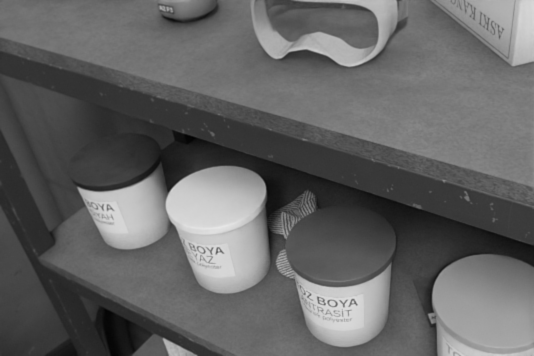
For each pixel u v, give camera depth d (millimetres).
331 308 872
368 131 553
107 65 682
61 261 1108
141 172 1040
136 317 1043
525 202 493
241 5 795
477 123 554
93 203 1057
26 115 1792
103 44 725
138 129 1535
